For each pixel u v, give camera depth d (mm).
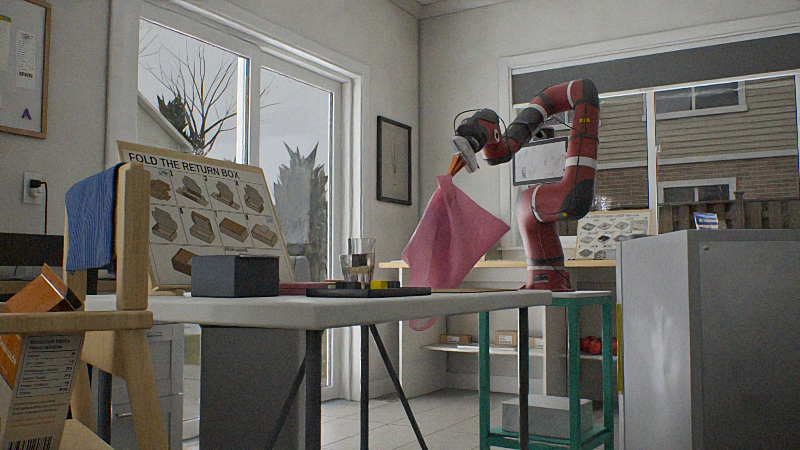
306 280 2597
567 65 4674
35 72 2637
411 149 5046
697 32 4245
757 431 1160
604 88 4551
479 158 4951
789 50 4014
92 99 2854
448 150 5079
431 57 5193
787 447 1156
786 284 1174
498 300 1600
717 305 1176
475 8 5032
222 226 1582
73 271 999
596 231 4339
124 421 2362
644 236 1517
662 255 1309
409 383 4526
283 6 3915
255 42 3806
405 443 3308
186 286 1396
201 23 3498
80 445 914
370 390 4512
